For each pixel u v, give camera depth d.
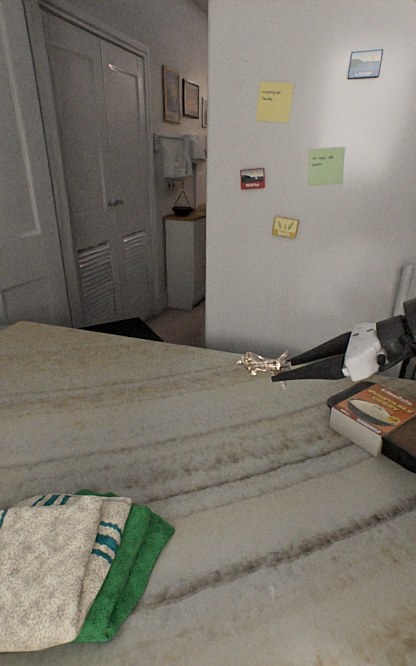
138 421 0.682
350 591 0.418
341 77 0.799
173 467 0.582
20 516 0.421
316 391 0.778
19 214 1.734
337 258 0.940
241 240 1.006
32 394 0.754
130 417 0.693
